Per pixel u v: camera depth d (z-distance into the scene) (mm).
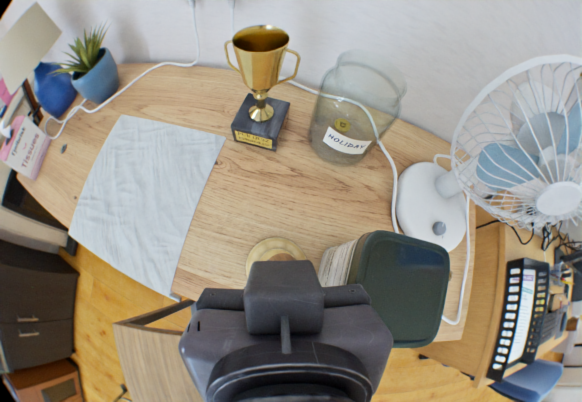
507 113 277
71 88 274
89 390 502
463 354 417
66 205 239
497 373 267
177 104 332
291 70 373
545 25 86
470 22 172
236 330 80
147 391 257
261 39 203
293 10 250
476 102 122
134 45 319
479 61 222
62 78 228
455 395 870
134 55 350
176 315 875
